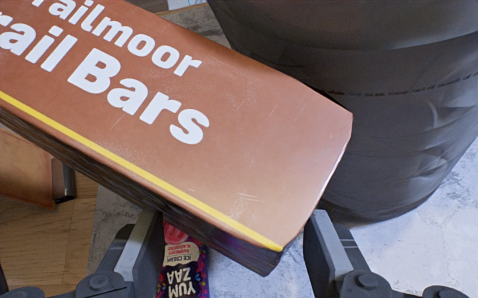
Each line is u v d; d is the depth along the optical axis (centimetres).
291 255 32.2
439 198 30.3
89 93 9.7
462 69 10.0
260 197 8.6
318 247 11.9
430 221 30.0
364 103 11.7
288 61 10.9
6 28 10.5
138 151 9.1
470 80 10.7
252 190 8.7
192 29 44.3
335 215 32.3
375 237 30.8
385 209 26.1
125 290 9.6
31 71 10.0
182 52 10.1
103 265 11.3
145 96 9.7
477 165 30.3
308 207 8.6
